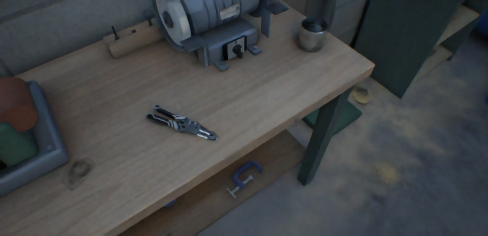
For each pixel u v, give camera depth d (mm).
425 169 1575
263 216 1413
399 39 1681
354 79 824
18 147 549
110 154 655
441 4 1388
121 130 696
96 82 793
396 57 1759
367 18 1792
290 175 1549
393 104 1861
